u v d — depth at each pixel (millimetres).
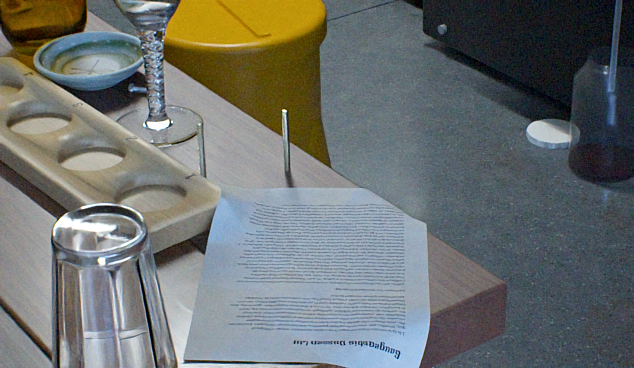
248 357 848
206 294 908
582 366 2356
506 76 3344
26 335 874
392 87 3304
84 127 1079
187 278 926
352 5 3743
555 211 2798
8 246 965
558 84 3130
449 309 891
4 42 1269
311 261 940
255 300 900
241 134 1102
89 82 1151
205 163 1026
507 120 3146
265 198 1010
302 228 977
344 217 989
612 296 2534
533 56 3171
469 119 3153
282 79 2634
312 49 2647
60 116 1114
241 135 1101
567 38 3059
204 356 850
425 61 3426
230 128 1112
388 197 2860
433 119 3157
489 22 3262
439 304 895
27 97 1127
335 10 3715
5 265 944
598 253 2660
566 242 2697
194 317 885
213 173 1049
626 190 2865
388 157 3007
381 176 2936
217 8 2711
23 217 999
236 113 1134
